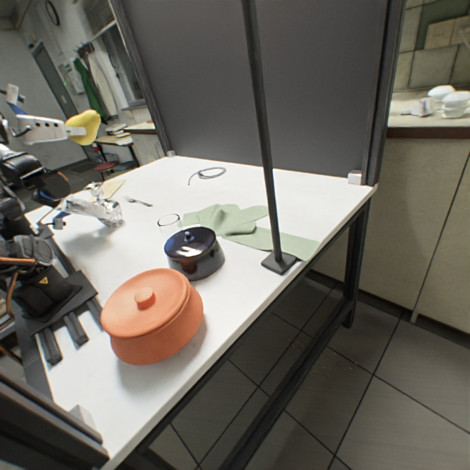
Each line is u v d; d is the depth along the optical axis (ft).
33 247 1.516
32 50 14.811
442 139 2.321
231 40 2.845
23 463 0.759
